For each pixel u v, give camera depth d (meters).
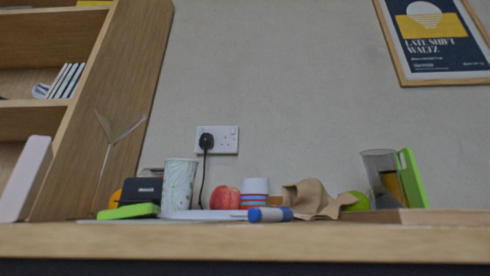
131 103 0.846
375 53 1.054
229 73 1.053
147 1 0.981
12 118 0.699
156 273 0.268
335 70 1.025
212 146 0.846
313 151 0.864
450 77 0.961
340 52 1.069
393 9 1.158
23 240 0.267
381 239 0.246
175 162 0.560
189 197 0.548
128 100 0.829
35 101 0.627
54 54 1.009
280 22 1.180
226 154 0.880
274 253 0.246
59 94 0.681
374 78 0.994
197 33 1.181
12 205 0.307
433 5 1.154
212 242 0.255
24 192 0.317
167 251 0.253
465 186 0.778
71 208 0.587
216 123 0.942
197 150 0.855
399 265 0.257
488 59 0.990
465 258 0.234
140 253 0.254
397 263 0.258
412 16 1.129
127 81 0.828
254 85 1.015
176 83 1.045
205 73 1.061
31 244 0.265
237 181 0.831
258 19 1.200
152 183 0.599
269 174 0.836
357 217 0.418
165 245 0.256
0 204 0.302
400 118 0.903
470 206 0.750
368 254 0.241
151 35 1.002
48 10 0.801
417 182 0.612
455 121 0.884
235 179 0.835
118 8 0.795
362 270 0.257
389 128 0.887
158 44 1.060
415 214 0.273
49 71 1.092
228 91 1.009
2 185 0.853
